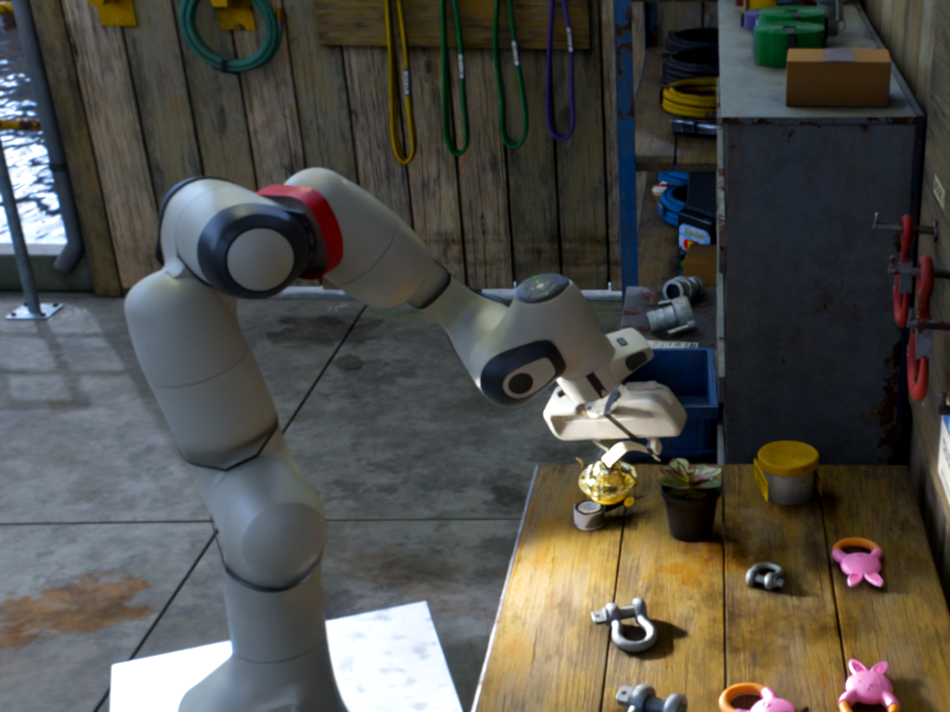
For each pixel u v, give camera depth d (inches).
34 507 157.08
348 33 199.22
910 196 86.02
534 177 208.93
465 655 130.82
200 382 60.89
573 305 70.18
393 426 175.61
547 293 69.63
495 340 70.14
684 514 79.08
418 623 80.35
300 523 62.65
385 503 157.44
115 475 163.79
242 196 59.95
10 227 204.30
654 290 141.43
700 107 158.55
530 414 178.92
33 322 206.95
